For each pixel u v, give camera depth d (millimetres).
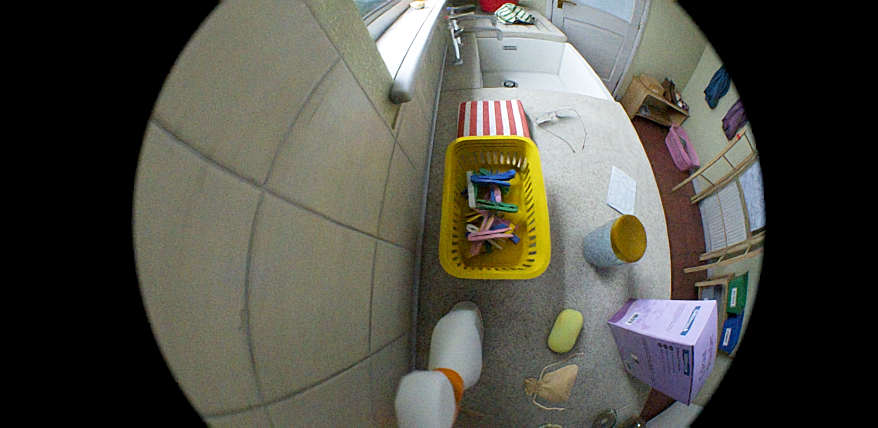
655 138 1129
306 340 102
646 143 1146
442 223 281
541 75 773
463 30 394
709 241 622
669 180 996
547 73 767
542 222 256
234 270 58
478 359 163
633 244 190
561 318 259
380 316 217
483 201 317
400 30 339
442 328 177
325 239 138
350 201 172
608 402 180
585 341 251
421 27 327
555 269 305
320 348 114
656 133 1137
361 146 183
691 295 646
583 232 311
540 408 224
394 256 266
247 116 58
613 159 333
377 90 208
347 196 167
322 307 127
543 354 264
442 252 268
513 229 329
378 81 206
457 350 145
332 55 111
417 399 69
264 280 78
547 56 664
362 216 192
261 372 53
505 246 332
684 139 884
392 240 261
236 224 62
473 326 188
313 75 100
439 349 148
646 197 291
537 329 281
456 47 459
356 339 163
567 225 321
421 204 378
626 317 210
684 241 819
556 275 302
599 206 316
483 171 350
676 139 870
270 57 55
